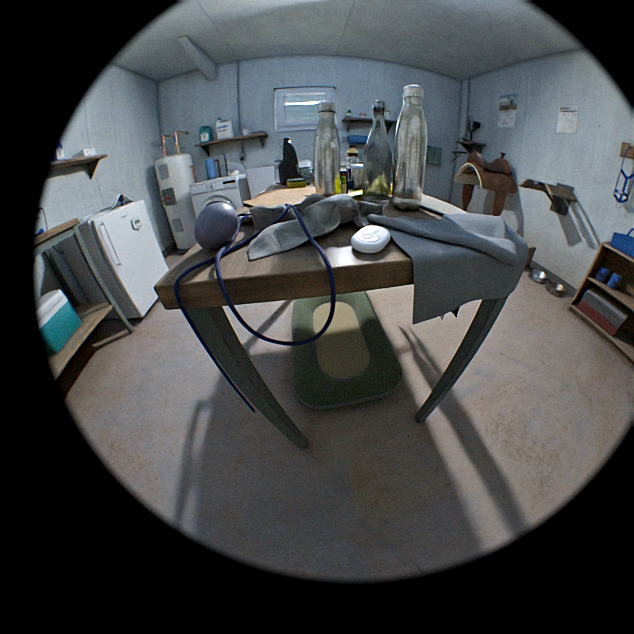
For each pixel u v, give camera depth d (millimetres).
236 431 606
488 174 1731
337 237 272
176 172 1670
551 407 599
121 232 886
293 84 1859
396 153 363
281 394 790
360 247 226
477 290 259
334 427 674
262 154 2236
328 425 680
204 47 1053
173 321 1110
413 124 317
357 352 957
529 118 1403
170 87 1405
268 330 1137
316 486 463
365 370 860
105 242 745
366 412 734
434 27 1047
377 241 230
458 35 1085
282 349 1021
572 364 766
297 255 224
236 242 261
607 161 801
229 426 618
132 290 974
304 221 272
